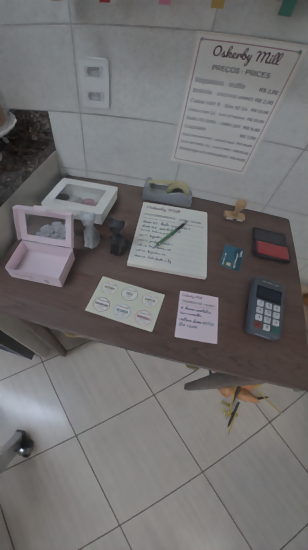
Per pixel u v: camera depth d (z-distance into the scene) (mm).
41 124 641
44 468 912
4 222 591
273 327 457
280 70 395
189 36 394
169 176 700
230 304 516
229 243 618
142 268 566
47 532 786
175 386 1116
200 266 556
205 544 767
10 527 790
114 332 480
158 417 1037
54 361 1178
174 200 681
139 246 588
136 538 781
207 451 953
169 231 618
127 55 449
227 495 858
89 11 395
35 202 705
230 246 611
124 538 780
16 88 567
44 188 729
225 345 464
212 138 555
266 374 430
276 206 674
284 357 448
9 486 868
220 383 693
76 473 905
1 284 539
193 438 984
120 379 1134
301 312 505
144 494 865
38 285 539
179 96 496
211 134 547
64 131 653
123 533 790
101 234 627
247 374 431
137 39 419
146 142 622
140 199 711
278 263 584
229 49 391
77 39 442
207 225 654
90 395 1090
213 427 1009
